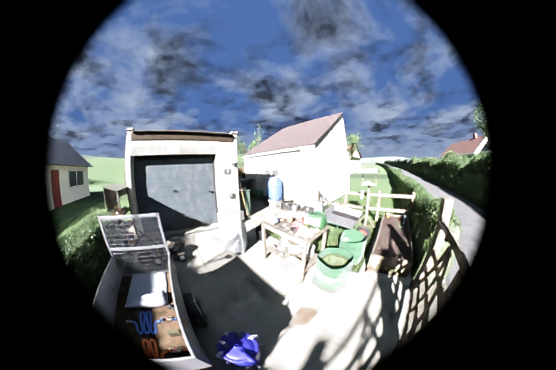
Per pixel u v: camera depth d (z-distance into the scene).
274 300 1.126
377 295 0.772
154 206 2.531
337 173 5.798
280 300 1.121
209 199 3.541
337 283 1.099
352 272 1.372
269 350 0.417
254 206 5.499
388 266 1.063
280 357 0.327
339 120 6.286
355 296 0.916
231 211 2.395
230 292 1.235
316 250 2.123
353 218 2.424
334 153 5.590
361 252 1.477
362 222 2.874
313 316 0.803
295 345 0.457
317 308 0.910
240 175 8.415
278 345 0.476
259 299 1.146
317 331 0.586
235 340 0.390
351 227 2.171
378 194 2.771
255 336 0.455
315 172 4.487
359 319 0.559
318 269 1.316
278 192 5.265
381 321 0.384
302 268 1.406
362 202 4.748
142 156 2.336
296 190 5.107
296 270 1.697
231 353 0.261
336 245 2.219
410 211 1.989
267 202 5.776
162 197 2.694
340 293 1.052
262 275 1.626
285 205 4.784
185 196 3.105
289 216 2.052
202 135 3.234
